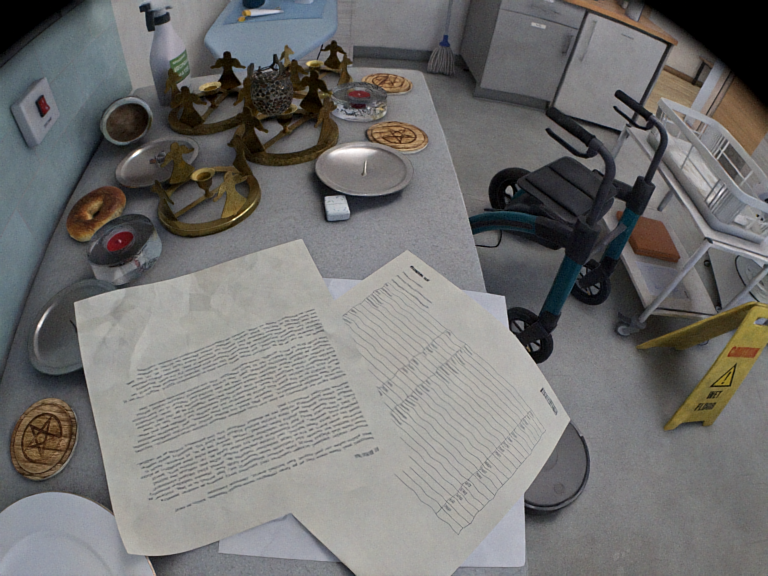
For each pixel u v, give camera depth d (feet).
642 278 4.971
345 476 1.550
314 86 1.968
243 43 2.808
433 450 1.596
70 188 1.974
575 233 3.355
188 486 1.519
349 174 1.988
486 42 5.873
